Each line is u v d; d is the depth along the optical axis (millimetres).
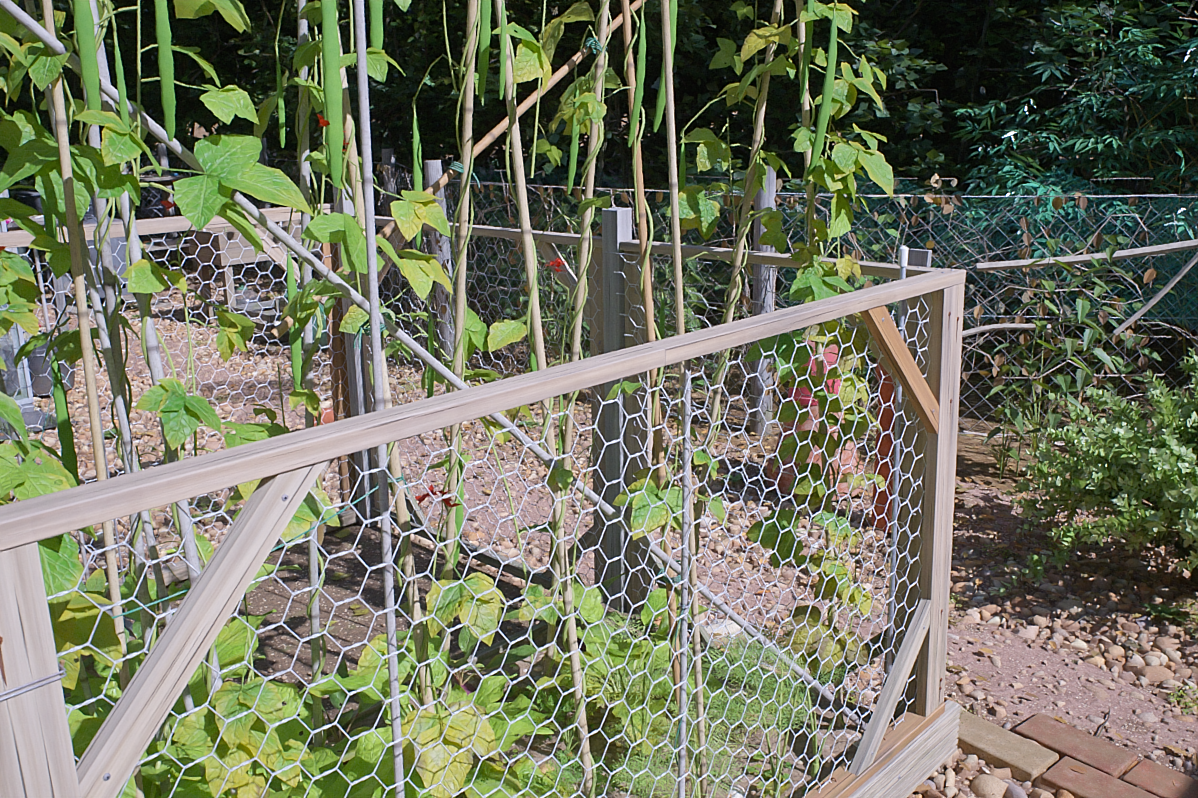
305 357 1567
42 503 794
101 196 1079
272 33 9097
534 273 1534
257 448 917
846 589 1993
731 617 1831
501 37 1365
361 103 1101
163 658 872
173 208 9618
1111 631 2668
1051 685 2399
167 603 1450
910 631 1958
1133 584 2874
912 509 2035
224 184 1125
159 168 1108
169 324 6771
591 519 3428
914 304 1947
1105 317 3870
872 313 1627
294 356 1666
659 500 1614
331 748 1875
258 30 9785
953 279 1803
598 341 2542
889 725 2021
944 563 1982
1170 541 2833
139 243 1196
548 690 2180
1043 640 2632
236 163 1167
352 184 1358
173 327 6755
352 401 3303
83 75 1107
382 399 1171
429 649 1937
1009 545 3208
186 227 2855
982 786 2056
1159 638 2601
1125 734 2213
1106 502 2878
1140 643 2575
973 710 2291
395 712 1251
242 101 1187
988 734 2201
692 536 1601
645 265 1686
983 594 2872
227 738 1206
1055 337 3933
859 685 2429
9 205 1234
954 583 2954
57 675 808
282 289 8023
